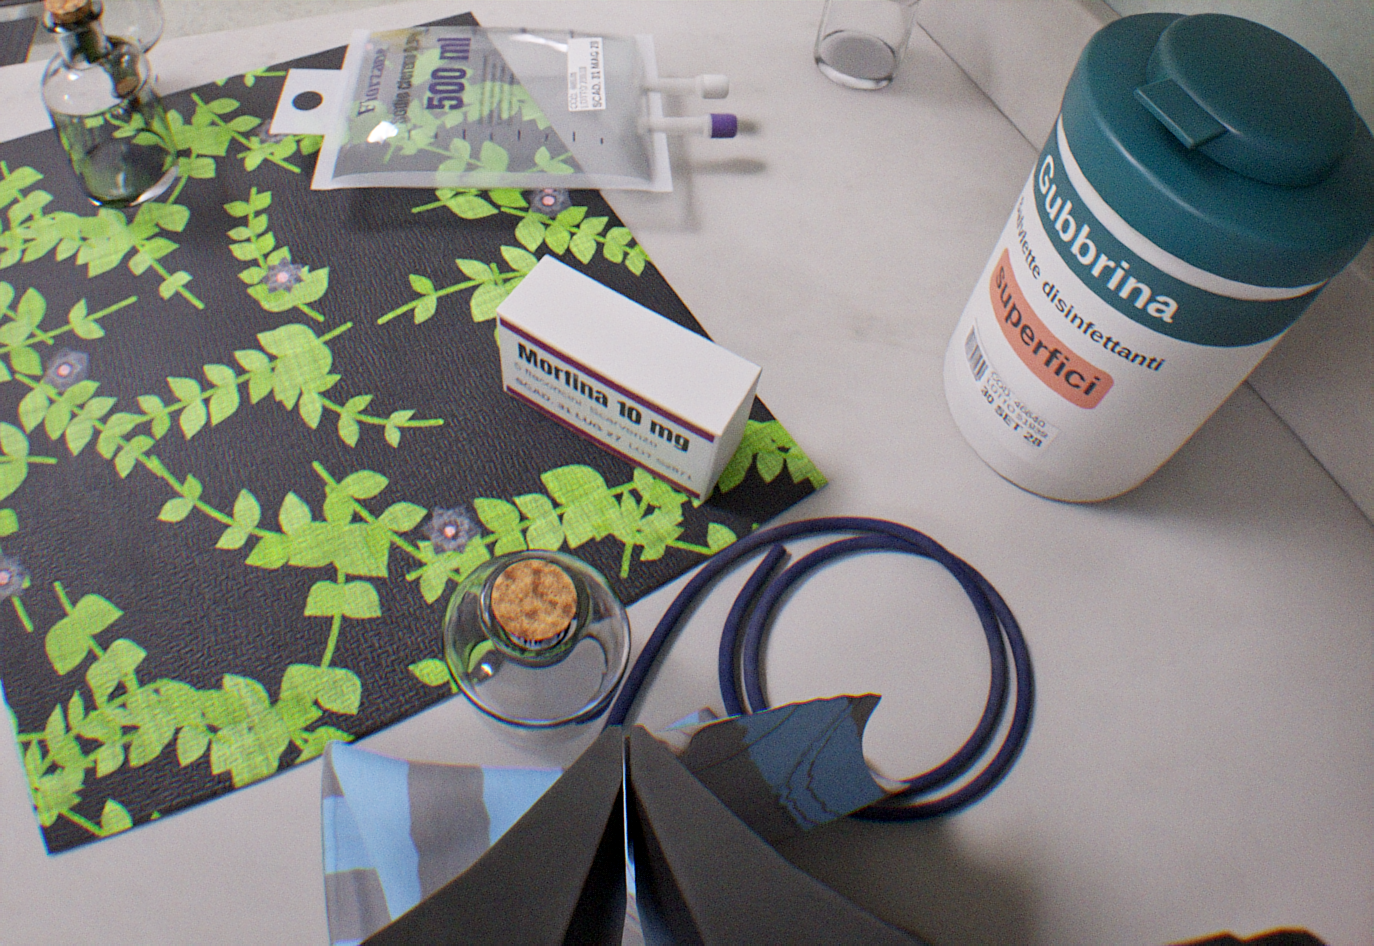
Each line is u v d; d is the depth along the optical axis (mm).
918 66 526
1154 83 244
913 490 311
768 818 170
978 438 322
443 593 252
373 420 298
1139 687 251
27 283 304
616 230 393
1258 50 263
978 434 321
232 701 206
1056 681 253
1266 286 227
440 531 270
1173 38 261
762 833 175
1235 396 359
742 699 241
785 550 282
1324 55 339
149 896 150
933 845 206
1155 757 229
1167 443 285
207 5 1804
